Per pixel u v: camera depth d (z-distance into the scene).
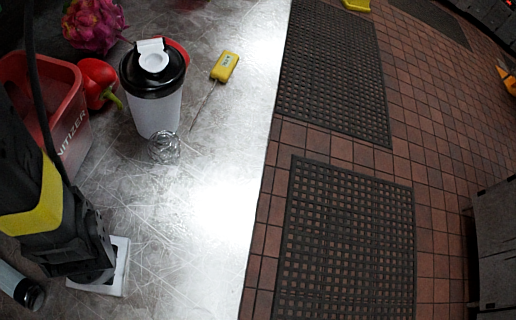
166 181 0.410
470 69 2.841
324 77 1.931
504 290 1.172
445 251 1.599
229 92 0.511
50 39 0.456
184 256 0.372
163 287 0.346
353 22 2.398
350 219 1.506
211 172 0.436
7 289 0.271
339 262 1.388
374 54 2.254
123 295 0.326
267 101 0.525
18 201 0.131
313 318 1.225
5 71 0.275
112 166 0.395
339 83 1.949
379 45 2.357
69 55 0.453
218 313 0.351
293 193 1.488
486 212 1.492
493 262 1.324
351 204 1.549
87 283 0.262
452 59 2.768
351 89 1.967
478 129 2.314
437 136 2.045
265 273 1.271
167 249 0.369
